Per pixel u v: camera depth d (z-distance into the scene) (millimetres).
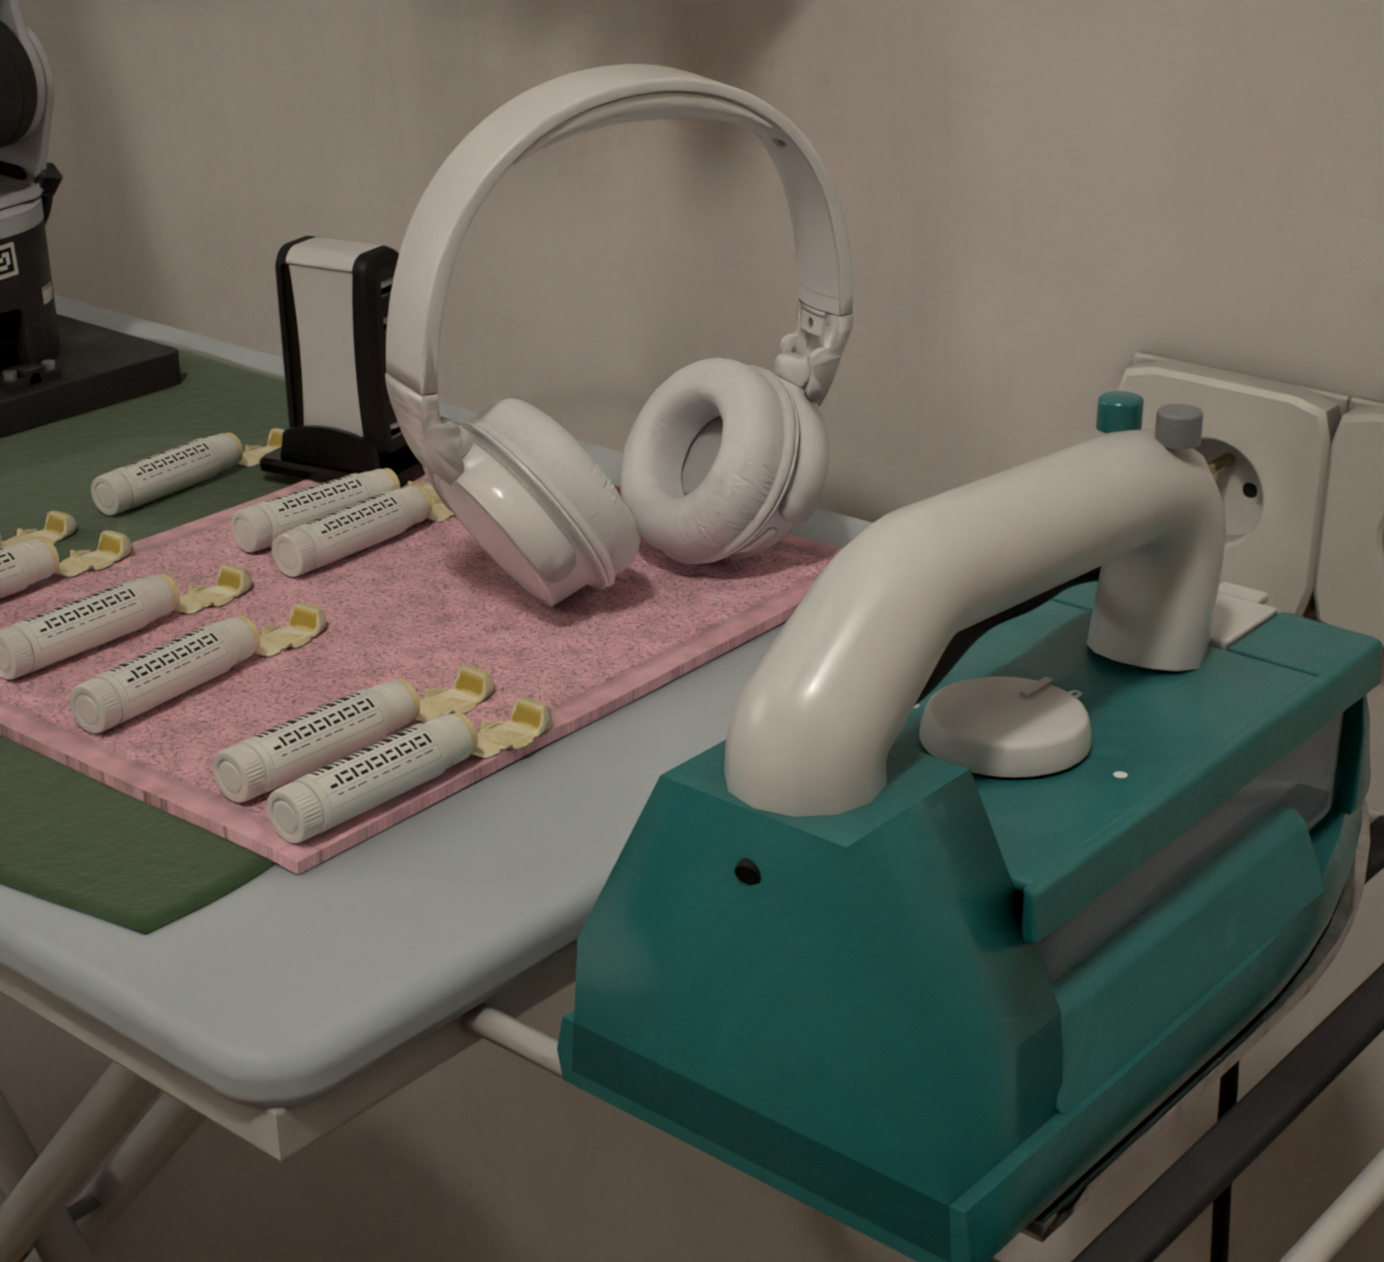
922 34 835
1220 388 785
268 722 672
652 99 690
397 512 798
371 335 835
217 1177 1487
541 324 1019
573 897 588
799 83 880
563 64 958
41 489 871
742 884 459
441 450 701
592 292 991
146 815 628
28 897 589
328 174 1081
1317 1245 482
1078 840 482
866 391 909
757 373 758
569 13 946
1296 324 775
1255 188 768
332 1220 1407
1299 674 557
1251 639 577
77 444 920
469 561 787
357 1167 1367
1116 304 819
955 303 866
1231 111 765
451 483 708
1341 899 594
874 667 449
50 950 567
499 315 1035
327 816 601
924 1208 456
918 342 883
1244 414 783
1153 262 803
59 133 1214
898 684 452
